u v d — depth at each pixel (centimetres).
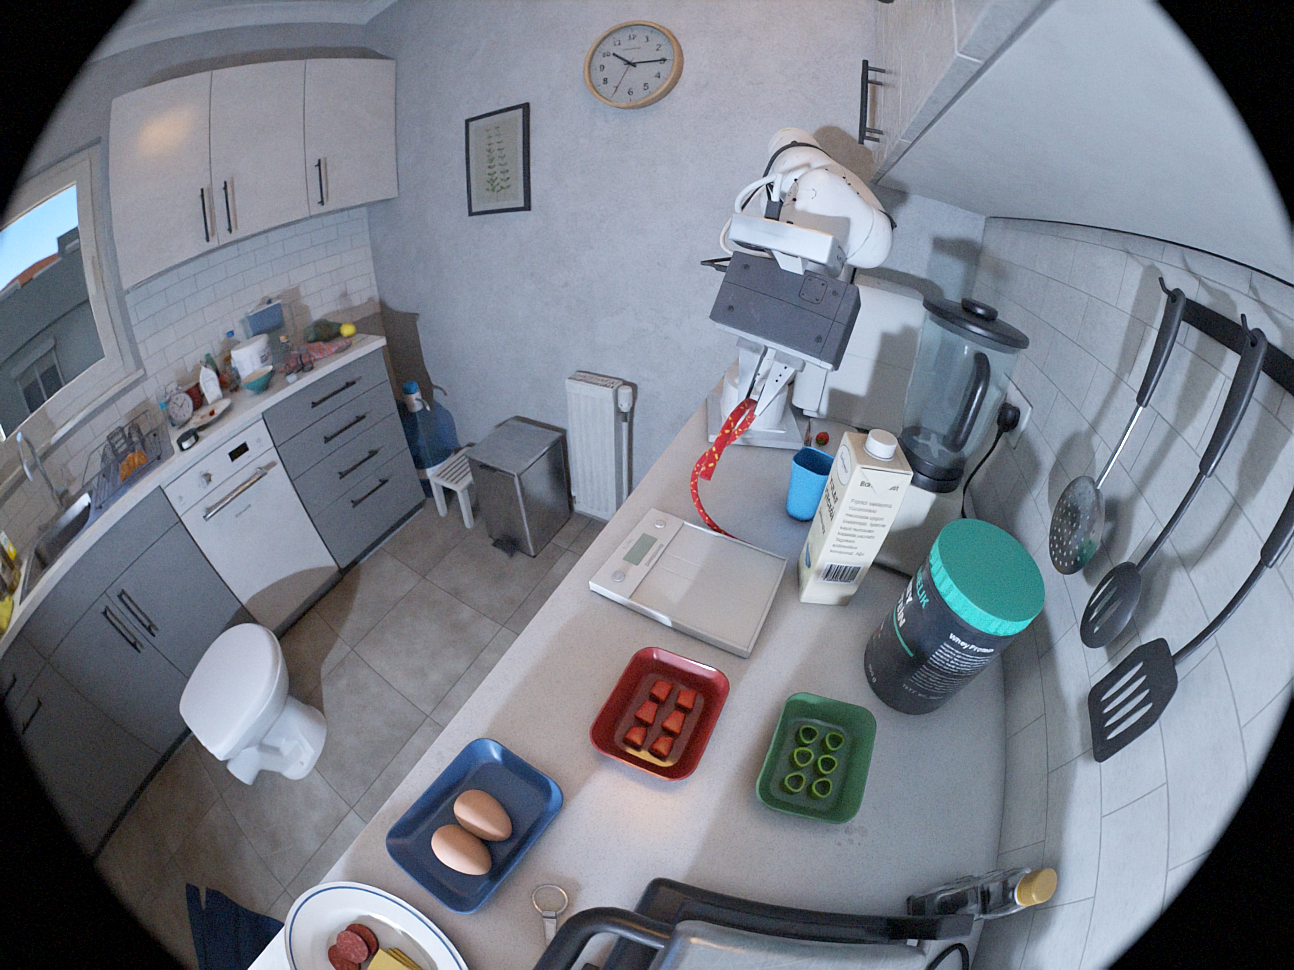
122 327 63.8
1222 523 8.8
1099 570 24.9
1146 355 20.4
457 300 159.7
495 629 140.7
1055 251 39.2
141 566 58.4
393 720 104.9
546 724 36.6
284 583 116.3
